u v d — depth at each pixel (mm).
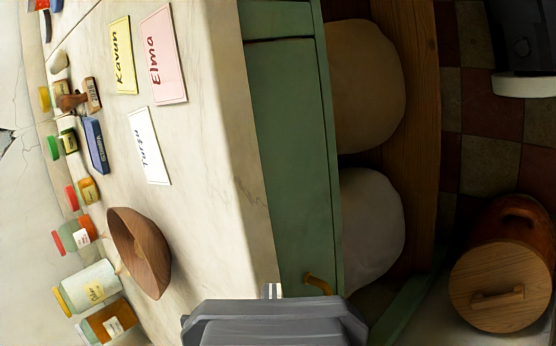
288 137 344
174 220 368
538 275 543
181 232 368
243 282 313
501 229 652
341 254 476
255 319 189
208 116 251
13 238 681
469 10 726
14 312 681
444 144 948
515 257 576
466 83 827
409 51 731
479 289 663
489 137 837
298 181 369
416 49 716
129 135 375
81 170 653
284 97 330
